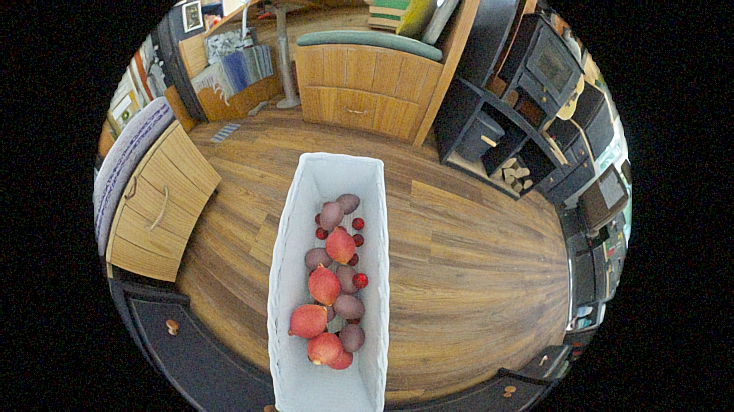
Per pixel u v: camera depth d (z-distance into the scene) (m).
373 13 0.353
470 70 0.334
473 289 0.334
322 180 0.387
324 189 0.419
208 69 0.297
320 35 0.288
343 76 0.438
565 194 0.464
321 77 0.452
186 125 0.629
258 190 0.447
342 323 0.279
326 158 0.335
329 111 0.583
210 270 0.268
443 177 0.569
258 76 0.628
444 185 0.546
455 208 0.493
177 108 0.424
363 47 0.321
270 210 0.415
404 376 0.188
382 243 0.238
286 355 0.141
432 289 0.340
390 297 0.326
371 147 0.608
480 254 0.401
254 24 0.308
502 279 0.345
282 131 0.631
